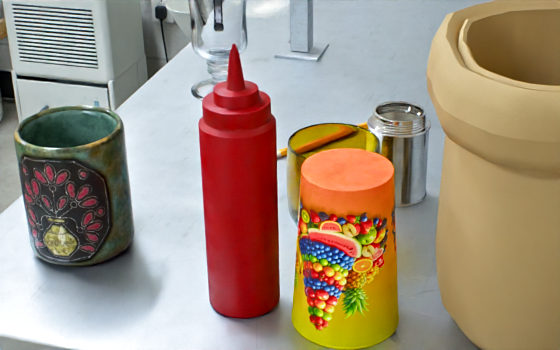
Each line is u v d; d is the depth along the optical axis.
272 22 1.339
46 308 0.751
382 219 0.664
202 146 0.680
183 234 0.844
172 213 0.877
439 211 0.715
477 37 0.698
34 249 0.806
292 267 0.794
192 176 0.940
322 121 1.046
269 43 1.265
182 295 0.762
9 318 0.741
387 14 1.357
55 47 2.852
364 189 0.647
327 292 0.682
